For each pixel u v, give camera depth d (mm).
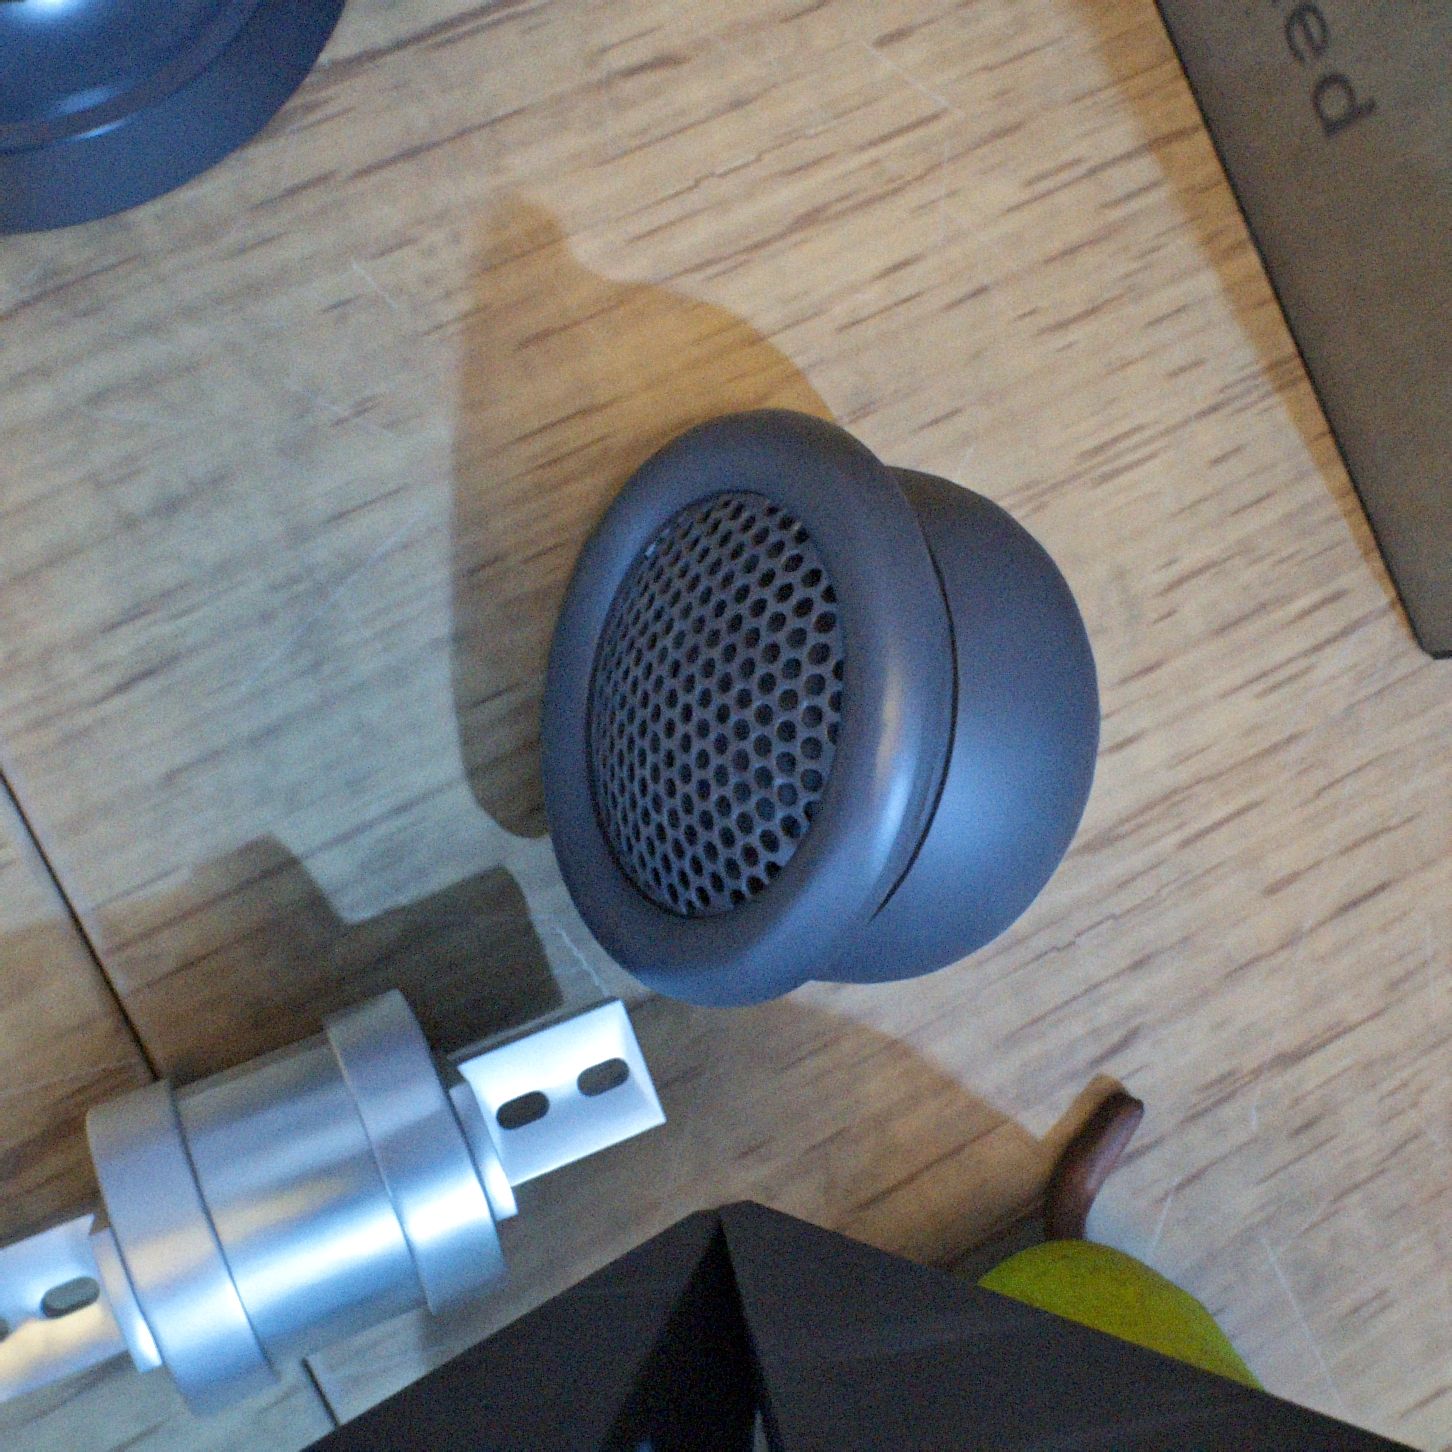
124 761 195
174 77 193
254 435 199
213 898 196
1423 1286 229
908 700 160
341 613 200
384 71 203
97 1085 193
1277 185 218
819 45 216
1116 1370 62
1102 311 223
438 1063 190
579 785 194
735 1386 92
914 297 217
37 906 192
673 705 189
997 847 172
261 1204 170
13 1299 175
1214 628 225
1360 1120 228
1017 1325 68
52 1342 176
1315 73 205
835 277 215
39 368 194
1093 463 222
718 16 213
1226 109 221
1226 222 228
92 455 195
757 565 174
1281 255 223
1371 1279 228
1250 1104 225
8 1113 191
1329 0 198
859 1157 213
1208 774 225
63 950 193
